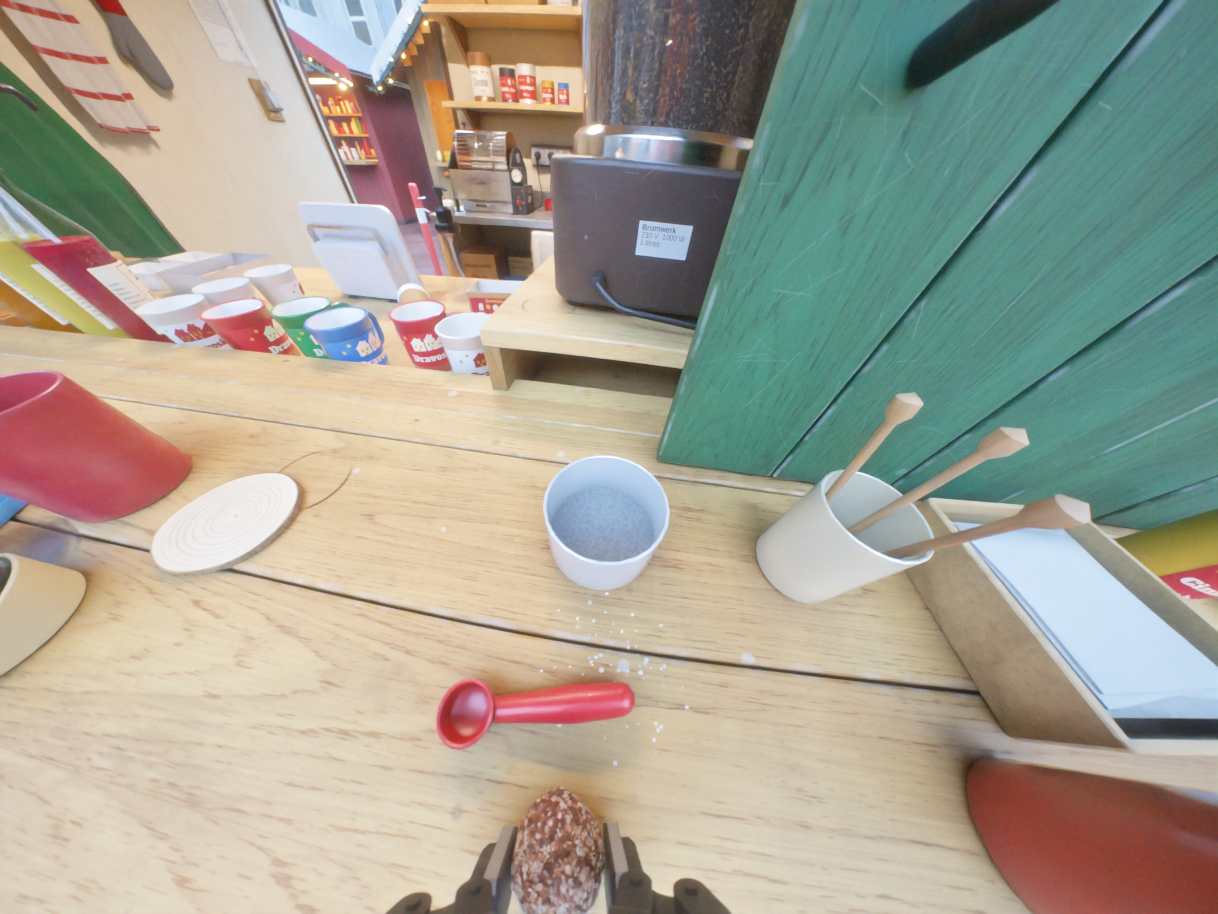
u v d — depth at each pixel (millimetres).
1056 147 97
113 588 175
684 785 136
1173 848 81
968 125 97
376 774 131
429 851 116
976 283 133
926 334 155
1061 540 196
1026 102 91
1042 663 141
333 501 232
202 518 207
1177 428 171
